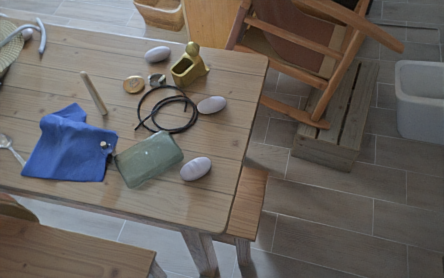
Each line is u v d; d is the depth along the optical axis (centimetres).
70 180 118.7
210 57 146.0
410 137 206.1
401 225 181.2
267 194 194.0
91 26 278.9
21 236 146.2
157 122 129.6
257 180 152.5
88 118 132.5
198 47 133.5
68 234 145.2
